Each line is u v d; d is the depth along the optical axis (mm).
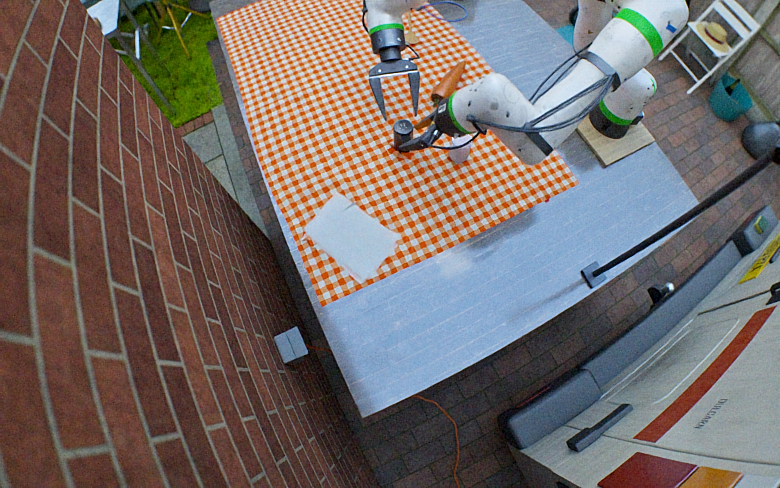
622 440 782
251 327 988
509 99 672
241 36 1359
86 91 527
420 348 900
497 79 662
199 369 582
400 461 1555
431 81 1219
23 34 343
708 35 2022
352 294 956
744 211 1973
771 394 468
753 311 864
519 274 962
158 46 2643
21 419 196
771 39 1722
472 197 1049
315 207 1050
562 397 1204
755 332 741
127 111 700
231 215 1346
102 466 262
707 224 1947
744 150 2172
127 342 416
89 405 292
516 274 963
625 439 778
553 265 968
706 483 399
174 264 678
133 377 393
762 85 2020
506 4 1399
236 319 899
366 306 943
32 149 340
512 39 1307
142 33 2088
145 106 828
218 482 444
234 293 981
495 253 986
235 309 927
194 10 2794
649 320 1383
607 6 735
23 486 160
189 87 2442
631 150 1089
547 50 1285
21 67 335
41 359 254
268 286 1441
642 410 864
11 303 241
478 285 955
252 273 1283
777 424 382
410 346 903
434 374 875
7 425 178
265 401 807
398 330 918
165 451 375
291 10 1409
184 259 739
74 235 388
